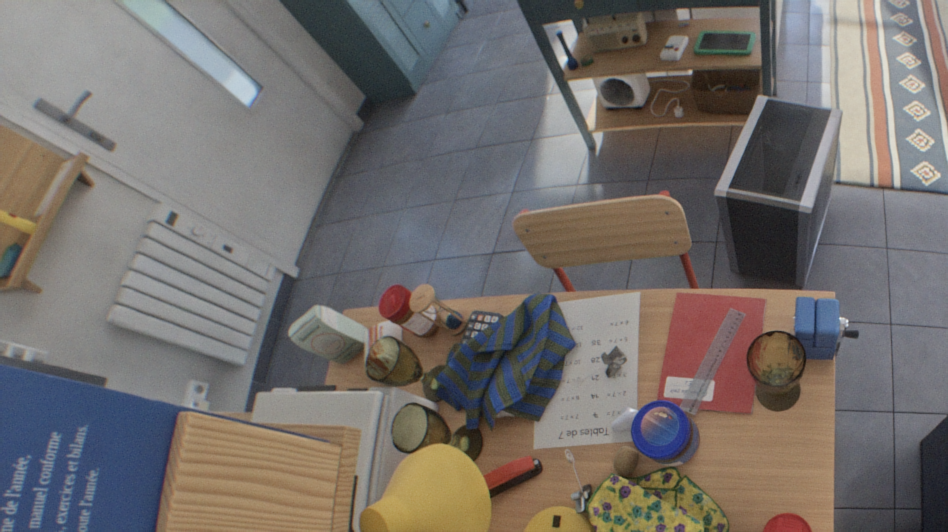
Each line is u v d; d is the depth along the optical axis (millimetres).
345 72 1587
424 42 1775
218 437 199
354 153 1766
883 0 2083
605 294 843
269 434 240
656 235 907
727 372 816
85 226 709
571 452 781
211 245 1110
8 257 527
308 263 1623
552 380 792
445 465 414
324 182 1683
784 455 797
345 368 789
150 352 969
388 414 642
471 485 430
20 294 573
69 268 685
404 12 1573
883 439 1569
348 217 1680
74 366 729
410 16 1619
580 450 782
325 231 1661
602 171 1749
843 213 1743
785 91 1879
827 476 794
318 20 1279
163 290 955
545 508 759
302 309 1573
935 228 1751
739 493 781
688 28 1455
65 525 116
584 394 801
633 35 1368
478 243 1663
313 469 283
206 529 188
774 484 787
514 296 836
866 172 1785
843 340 1633
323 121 1576
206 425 190
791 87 1887
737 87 1702
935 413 1598
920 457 1561
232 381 1325
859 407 1588
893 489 1538
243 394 1384
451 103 1840
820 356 815
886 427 1578
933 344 1647
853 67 1930
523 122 1806
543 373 777
